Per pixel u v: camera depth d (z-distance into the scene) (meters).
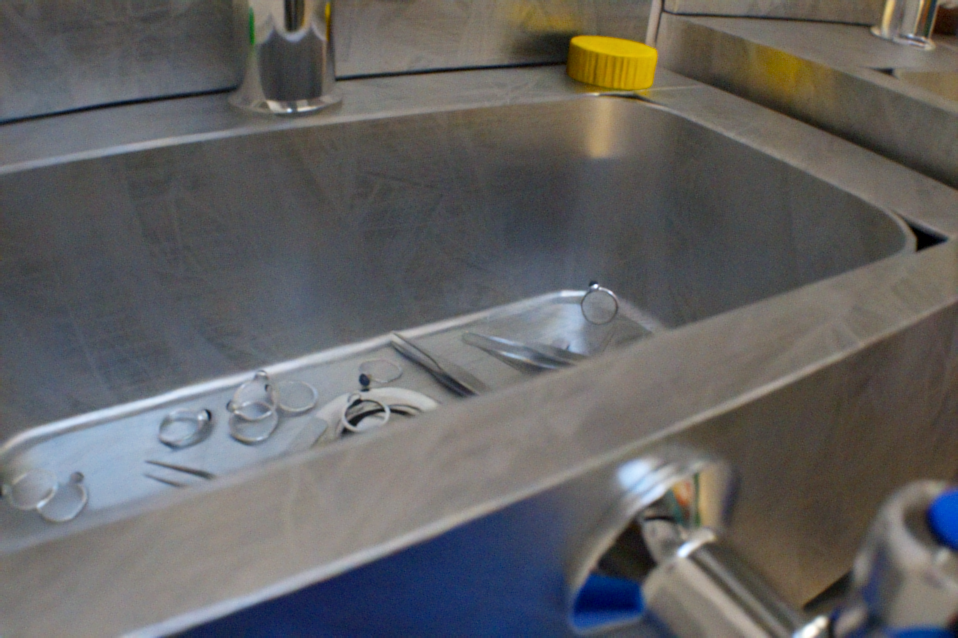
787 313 0.204
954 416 0.293
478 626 0.153
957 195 0.315
